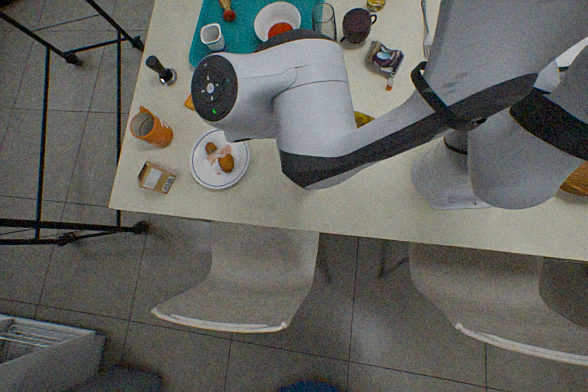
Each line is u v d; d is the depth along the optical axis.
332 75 0.308
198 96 0.312
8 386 1.127
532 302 0.903
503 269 0.975
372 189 0.769
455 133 0.515
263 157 0.834
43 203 1.800
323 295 1.440
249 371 1.426
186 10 0.981
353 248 1.460
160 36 0.977
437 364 1.307
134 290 1.599
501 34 0.167
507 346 0.600
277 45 0.315
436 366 1.306
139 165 0.894
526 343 0.633
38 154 1.878
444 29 0.188
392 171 0.770
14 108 1.983
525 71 0.180
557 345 0.646
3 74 2.056
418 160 0.737
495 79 0.182
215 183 0.828
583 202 0.686
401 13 0.853
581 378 1.219
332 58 0.310
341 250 1.468
